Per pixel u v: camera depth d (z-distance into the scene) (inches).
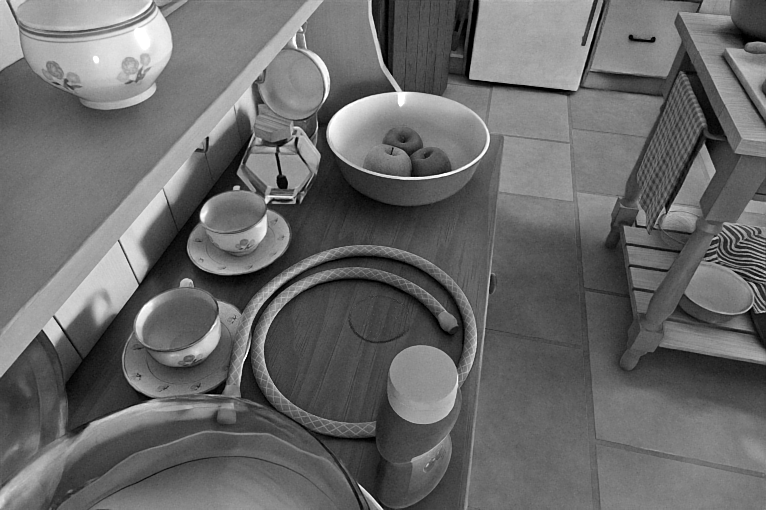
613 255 81.09
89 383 23.22
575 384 64.69
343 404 22.61
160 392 22.17
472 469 57.04
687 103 53.88
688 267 52.83
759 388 64.56
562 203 90.12
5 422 18.78
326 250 29.42
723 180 45.87
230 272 27.14
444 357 15.89
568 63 111.94
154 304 23.30
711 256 69.48
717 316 59.77
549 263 79.70
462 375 23.06
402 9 77.88
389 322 25.82
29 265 11.16
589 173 96.56
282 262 28.71
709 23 58.22
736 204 46.57
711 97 48.02
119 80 14.67
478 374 23.82
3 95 16.41
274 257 27.97
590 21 103.17
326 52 35.32
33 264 11.18
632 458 58.08
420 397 14.91
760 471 57.21
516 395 63.53
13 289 10.67
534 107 113.83
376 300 26.83
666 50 108.79
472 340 24.37
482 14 108.93
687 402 63.10
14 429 19.11
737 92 46.70
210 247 28.93
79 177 13.40
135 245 26.46
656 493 55.41
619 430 60.43
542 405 62.60
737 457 58.32
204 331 24.49
